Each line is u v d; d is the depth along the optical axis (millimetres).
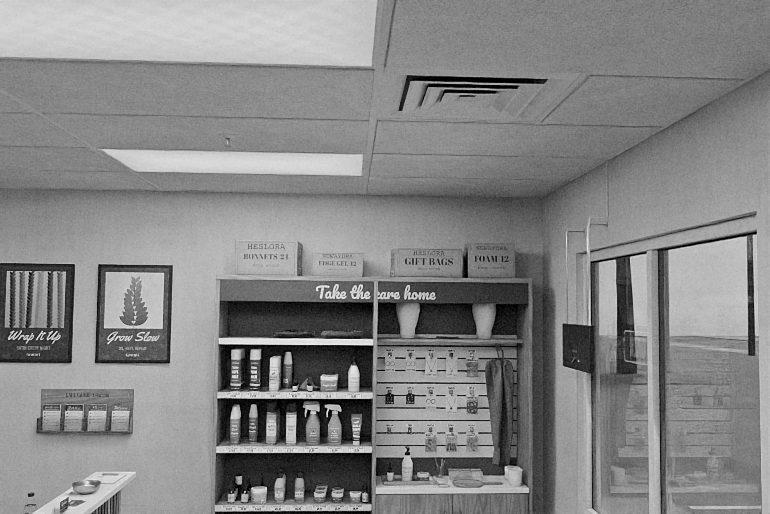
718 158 2495
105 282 4578
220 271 4637
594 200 3758
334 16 1813
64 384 4548
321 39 1971
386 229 4708
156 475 4546
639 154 3179
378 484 4365
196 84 2380
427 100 2529
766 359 2193
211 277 4632
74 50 2075
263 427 4571
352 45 2014
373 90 2449
